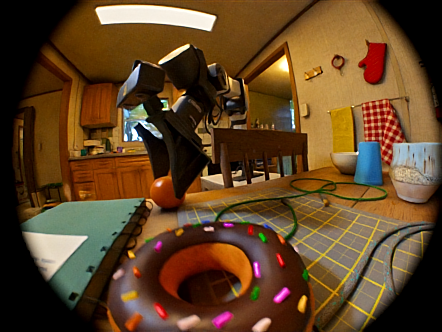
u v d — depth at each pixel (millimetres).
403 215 85
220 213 173
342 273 57
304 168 482
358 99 666
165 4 742
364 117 613
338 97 804
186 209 194
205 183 714
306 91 1068
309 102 1062
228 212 181
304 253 87
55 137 1386
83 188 1277
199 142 209
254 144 390
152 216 171
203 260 70
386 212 105
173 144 152
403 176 106
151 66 105
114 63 1351
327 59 801
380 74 467
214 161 331
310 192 211
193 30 1139
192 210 191
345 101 759
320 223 124
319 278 60
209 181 669
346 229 101
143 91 116
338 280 53
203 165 202
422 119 312
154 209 196
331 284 53
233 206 197
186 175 192
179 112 189
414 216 73
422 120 313
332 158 355
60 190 1452
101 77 1545
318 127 1017
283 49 1211
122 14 664
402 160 111
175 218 169
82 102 1384
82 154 1277
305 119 1133
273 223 142
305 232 114
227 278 73
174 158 162
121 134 1959
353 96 694
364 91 613
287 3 769
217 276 75
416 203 91
